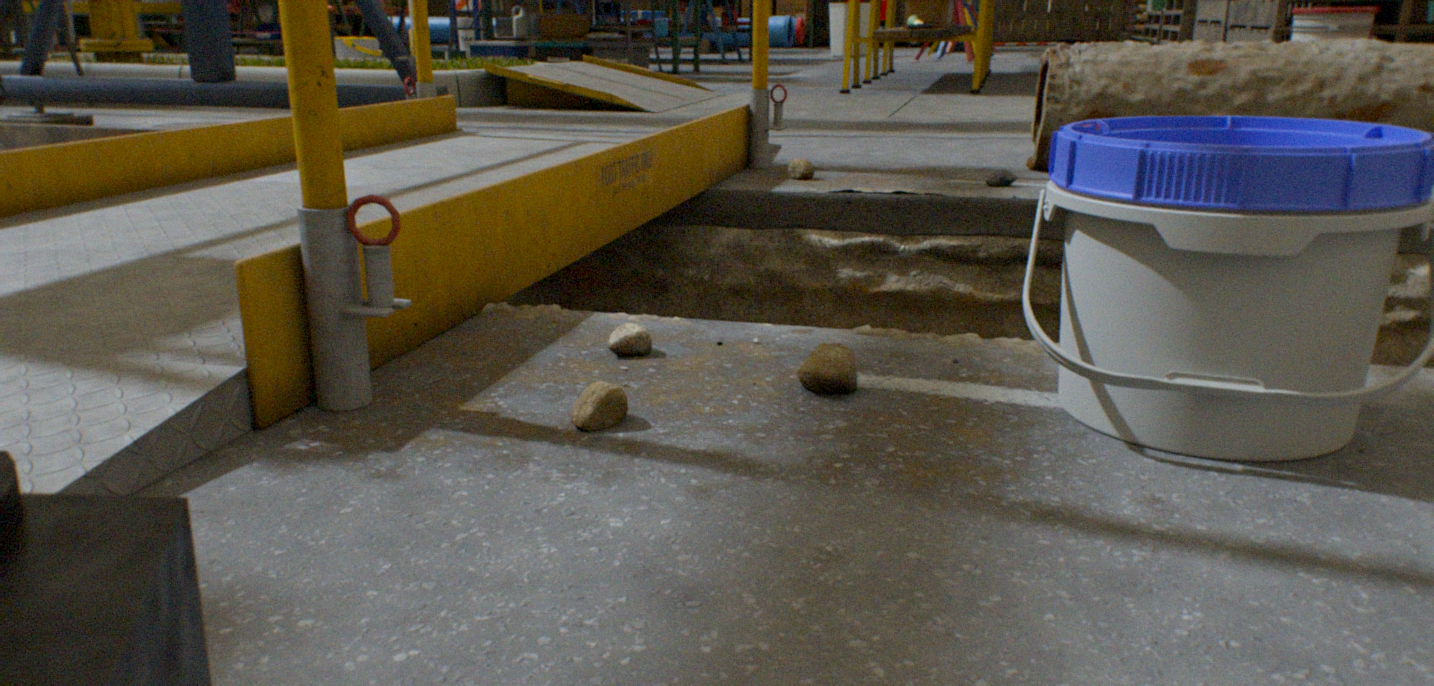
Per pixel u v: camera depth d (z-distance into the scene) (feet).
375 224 3.994
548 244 5.512
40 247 5.199
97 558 1.459
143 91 12.158
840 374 3.710
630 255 8.582
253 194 6.757
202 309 4.107
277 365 3.515
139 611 1.331
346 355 3.602
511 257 5.106
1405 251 7.320
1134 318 3.245
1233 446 3.208
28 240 5.359
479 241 4.784
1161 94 8.646
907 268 8.123
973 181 8.695
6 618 1.318
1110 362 3.343
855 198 8.169
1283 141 3.663
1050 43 45.414
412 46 18.879
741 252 8.403
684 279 8.438
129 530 1.537
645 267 8.503
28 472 2.884
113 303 4.193
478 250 4.781
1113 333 3.313
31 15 27.038
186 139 7.226
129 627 1.295
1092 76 8.786
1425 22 19.706
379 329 4.066
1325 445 3.247
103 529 1.541
